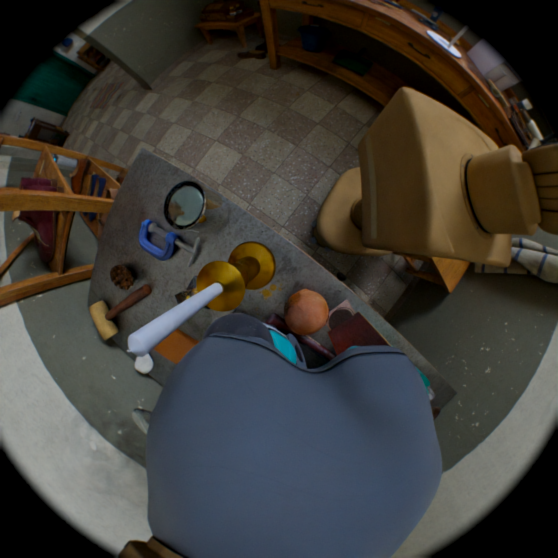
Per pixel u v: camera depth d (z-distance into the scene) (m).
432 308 0.766
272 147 0.970
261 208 1.060
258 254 0.302
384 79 0.586
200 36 0.540
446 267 0.615
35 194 0.130
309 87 0.828
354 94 0.804
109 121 0.924
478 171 0.124
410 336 0.814
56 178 0.250
